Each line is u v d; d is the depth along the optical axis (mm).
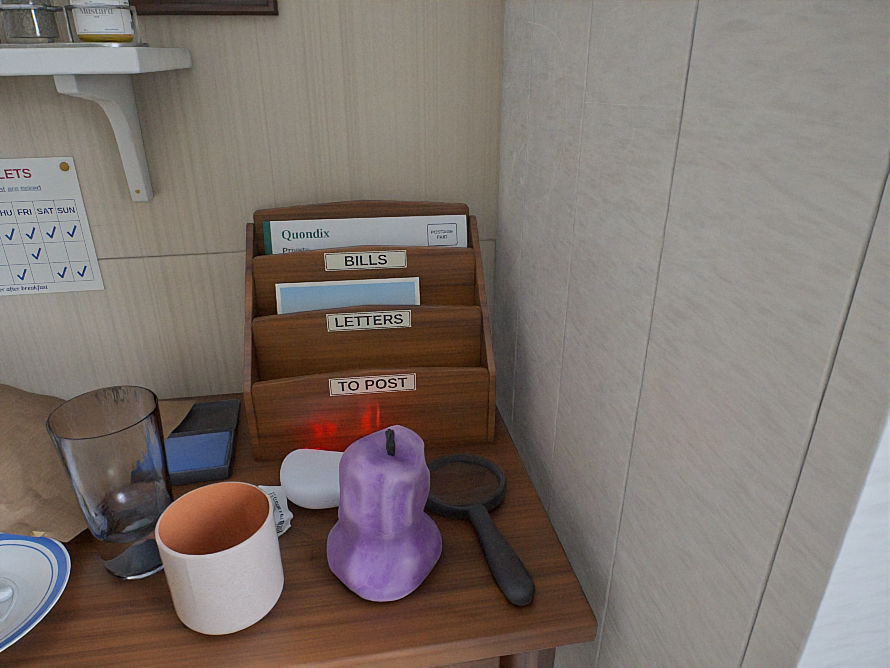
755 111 272
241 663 416
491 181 723
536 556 507
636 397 410
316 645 430
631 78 383
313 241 662
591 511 505
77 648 425
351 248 636
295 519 547
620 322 426
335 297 647
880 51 206
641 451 408
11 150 621
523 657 485
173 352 741
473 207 732
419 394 618
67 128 622
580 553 538
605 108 424
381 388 609
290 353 627
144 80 616
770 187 266
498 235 745
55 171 635
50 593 448
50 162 630
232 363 761
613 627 476
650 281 379
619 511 450
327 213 661
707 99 306
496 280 772
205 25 606
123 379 744
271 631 440
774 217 265
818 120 236
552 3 508
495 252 762
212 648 427
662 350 370
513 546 518
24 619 428
